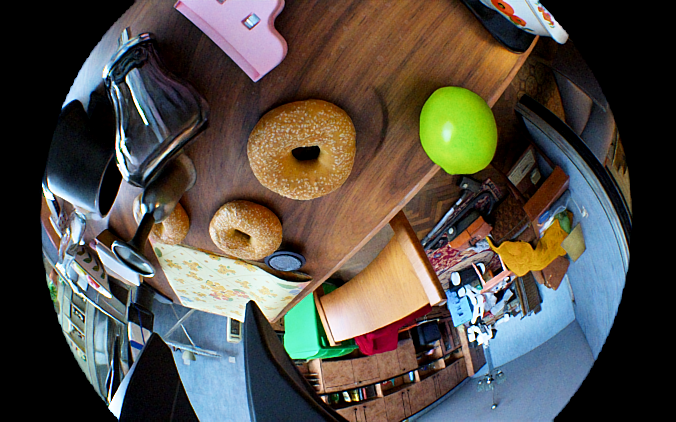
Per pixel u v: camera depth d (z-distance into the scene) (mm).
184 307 1959
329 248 284
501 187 1367
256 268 289
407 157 185
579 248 499
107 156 72
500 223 1420
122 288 718
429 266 308
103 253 168
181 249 241
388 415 1802
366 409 1805
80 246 151
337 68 117
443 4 65
